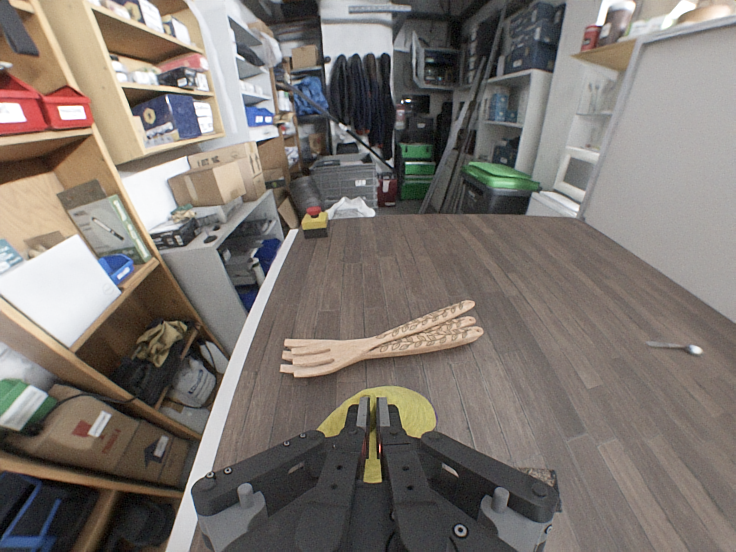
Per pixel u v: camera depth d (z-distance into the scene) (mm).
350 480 59
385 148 2614
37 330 296
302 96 1824
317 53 2043
